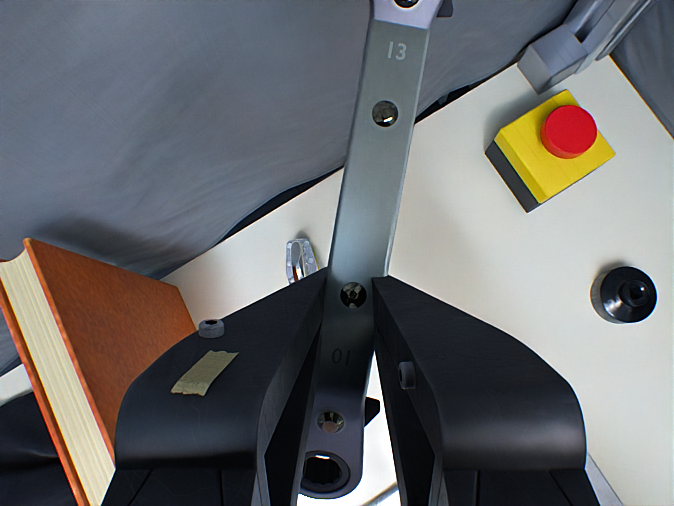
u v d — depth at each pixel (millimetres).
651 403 444
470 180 477
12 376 455
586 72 492
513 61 1076
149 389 73
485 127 485
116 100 230
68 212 285
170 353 84
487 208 473
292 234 471
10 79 183
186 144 300
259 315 103
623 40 477
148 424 71
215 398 72
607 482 427
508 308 458
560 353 452
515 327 456
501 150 446
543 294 460
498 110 487
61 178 249
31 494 412
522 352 84
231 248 470
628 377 448
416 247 468
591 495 67
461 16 356
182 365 80
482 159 480
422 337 92
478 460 70
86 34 190
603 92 489
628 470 436
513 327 456
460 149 482
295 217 473
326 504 435
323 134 393
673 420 442
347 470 145
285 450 106
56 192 259
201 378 75
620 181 475
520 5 385
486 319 457
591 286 459
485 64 462
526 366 79
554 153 406
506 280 462
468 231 470
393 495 426
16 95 190
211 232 441
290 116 341
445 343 89
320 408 135
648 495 433
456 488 69
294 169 436
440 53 389
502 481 69
